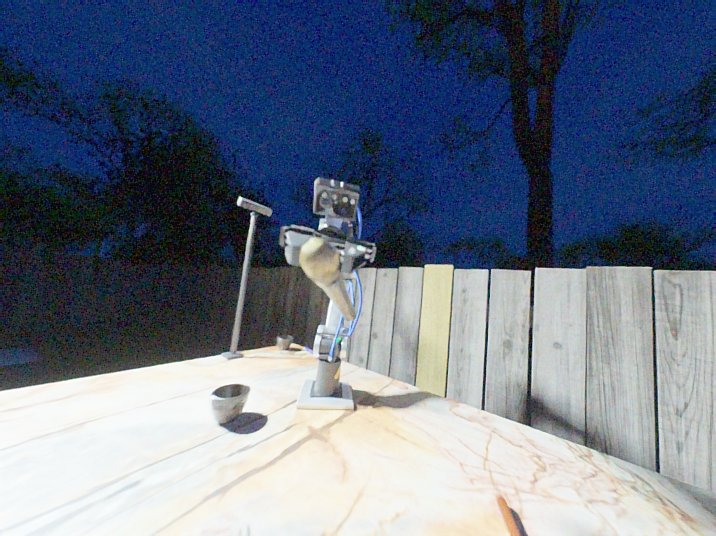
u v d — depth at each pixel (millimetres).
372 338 1107
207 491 274
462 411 553
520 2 3790
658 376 566
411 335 982
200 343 2506
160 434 363
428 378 911
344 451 369
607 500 324
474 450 406
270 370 690
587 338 651
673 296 567
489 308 827
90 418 384
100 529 222
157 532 225
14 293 2472
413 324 984
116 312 3342
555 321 697
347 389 586
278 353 877
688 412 531
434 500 294
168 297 3634
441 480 329
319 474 317
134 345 2791
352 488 300
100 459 304
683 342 549
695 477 513
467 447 413
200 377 589
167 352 2663
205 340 2417
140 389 497
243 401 422
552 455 416
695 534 285
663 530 286
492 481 337
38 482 263
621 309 617
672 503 332
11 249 2608
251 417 436
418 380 936
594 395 626
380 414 498
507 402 743
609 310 631
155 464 305
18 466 281
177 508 250
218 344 2199
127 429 367
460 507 288
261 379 617
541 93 3741
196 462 315
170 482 281
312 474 316
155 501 255
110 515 236
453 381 852
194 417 417
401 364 992
